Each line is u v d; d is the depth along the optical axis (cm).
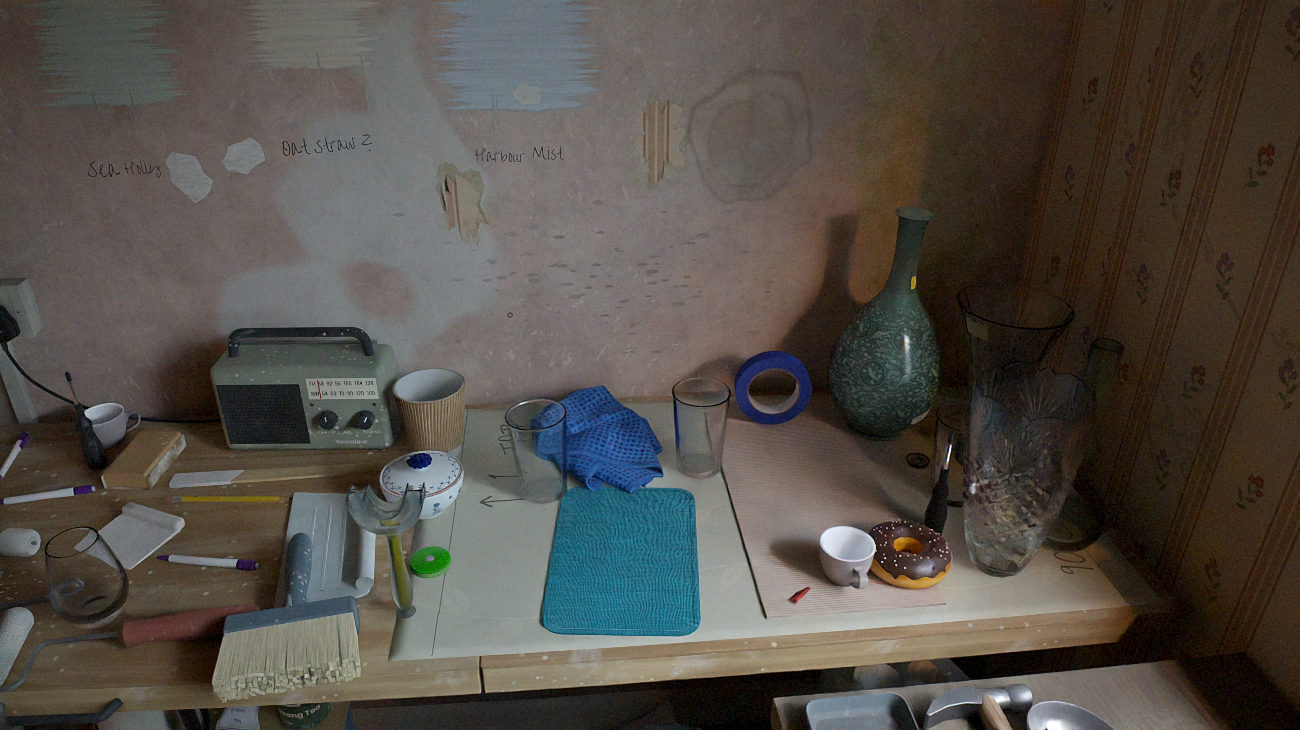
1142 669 94.1
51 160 121.6
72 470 126.6
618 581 106.7
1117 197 117.5
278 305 135.0
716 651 97.3
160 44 116.3
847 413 131.6
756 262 139.3
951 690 89.0
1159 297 109.8
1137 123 112.4
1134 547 116.8
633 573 107.9
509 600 104.0
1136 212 113.6
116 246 128.2
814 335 146.2
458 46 120.3
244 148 123.6
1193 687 91.7
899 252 123.8
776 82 126.7
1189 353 104.7
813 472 126.7
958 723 88.2
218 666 89.7
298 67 119.4
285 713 144.3
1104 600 103.6
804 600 103.6
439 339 140.2
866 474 126.3
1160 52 107.0
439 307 137.7
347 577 106.8
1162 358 109.8
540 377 145.0
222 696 88.9
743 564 109.8
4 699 91.5
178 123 121.2
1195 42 100.7
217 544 112.4
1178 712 88.8
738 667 98.9
